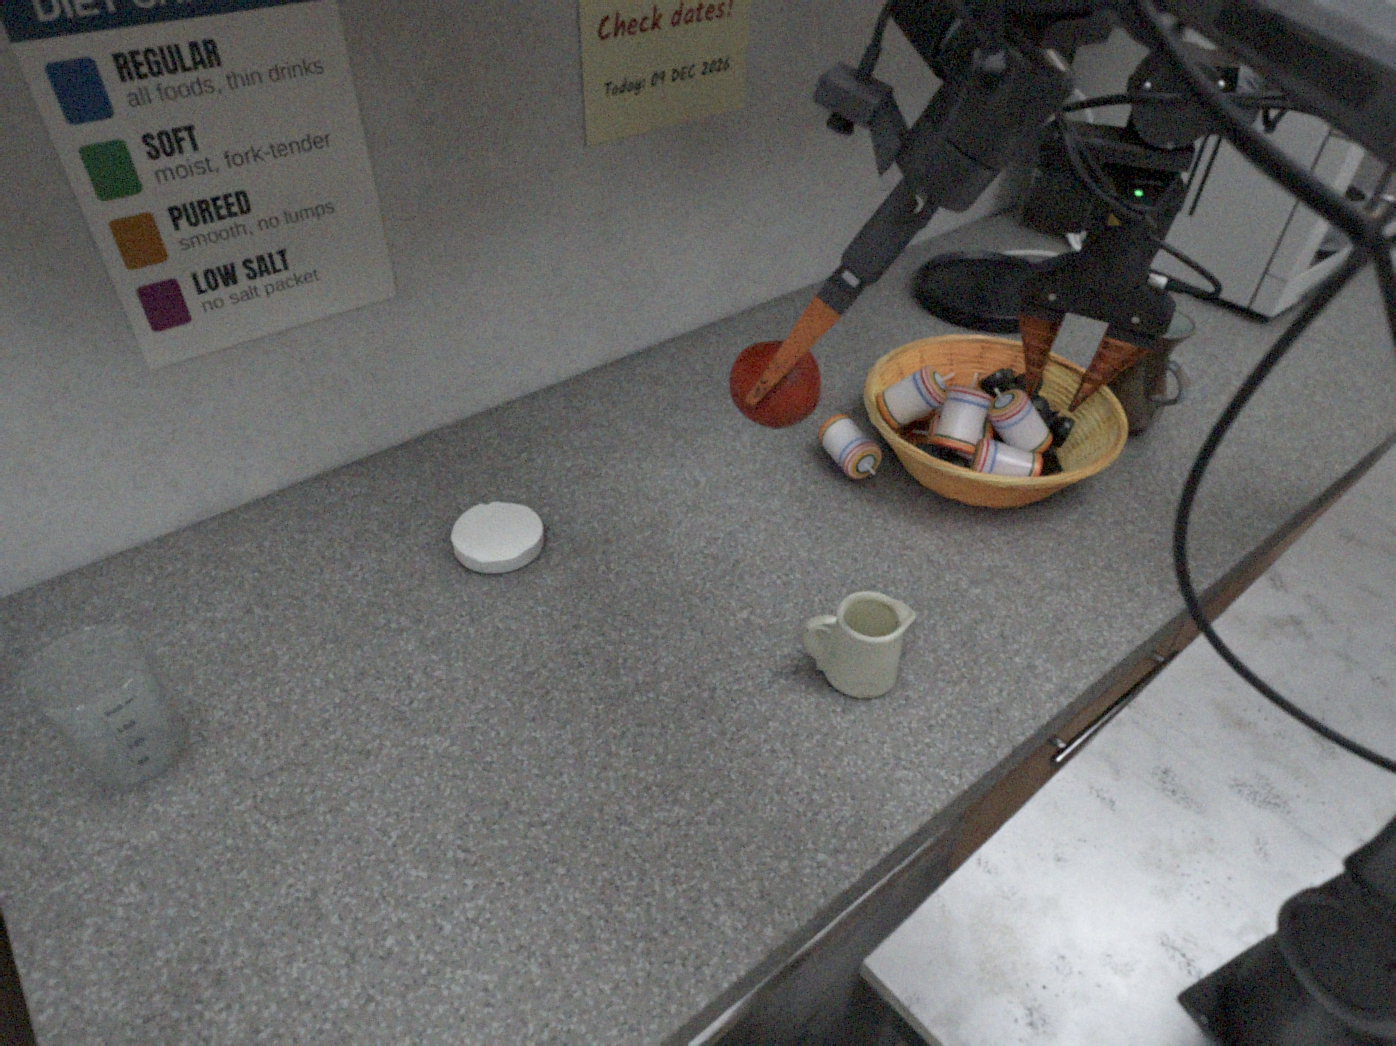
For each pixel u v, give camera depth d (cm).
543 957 56.7
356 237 80.8
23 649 73.5
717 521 86.6
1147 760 63.6
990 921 55.0
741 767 67.0
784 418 63.8
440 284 88.7
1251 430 99.4
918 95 116.6
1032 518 87.9
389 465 91.7
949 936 54.3
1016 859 58.0
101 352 73.2
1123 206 67.1
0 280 66.5
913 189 46.6
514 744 68.0
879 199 122.6
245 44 67.9
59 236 67.3
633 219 99.0
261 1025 53.5
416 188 82.2
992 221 137.3
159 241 71.3
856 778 66.5
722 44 93.9
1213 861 58.2
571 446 94.6
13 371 70.0
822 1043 82.1
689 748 68.1
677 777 66.2
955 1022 50.8
